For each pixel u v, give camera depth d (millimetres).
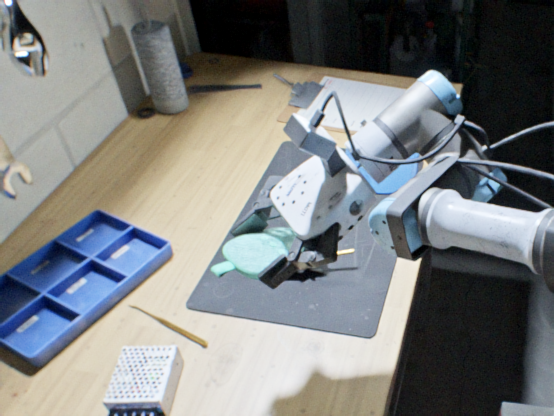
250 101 1310
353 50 2575
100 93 1159
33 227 994
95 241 969
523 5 4076
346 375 812
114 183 1086
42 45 888
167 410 751
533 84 3285
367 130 669
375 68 2772
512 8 4031
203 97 1313
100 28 1134
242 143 1194
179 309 882
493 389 1866
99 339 837
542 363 1945
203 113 1267
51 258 938
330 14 2569
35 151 1015
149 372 756
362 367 823
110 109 1196
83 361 810
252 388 792
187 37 1423
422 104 665
